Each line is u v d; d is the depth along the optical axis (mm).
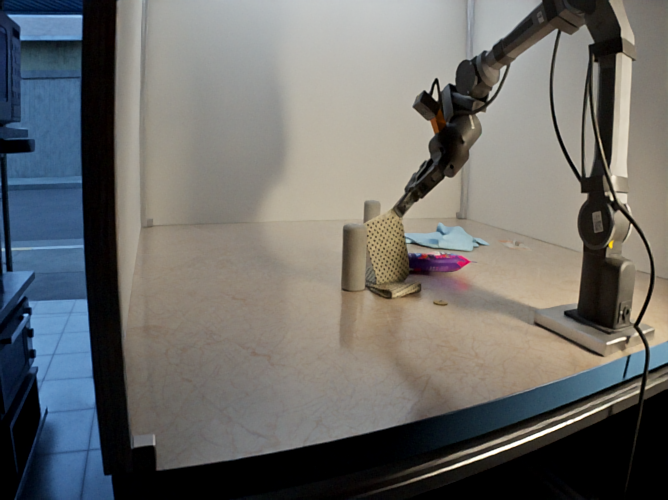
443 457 486
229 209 1463
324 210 1591
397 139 1663
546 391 527
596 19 609
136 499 350
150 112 1324
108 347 331
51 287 3563
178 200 1395
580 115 1259
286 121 1495
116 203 317
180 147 1375
